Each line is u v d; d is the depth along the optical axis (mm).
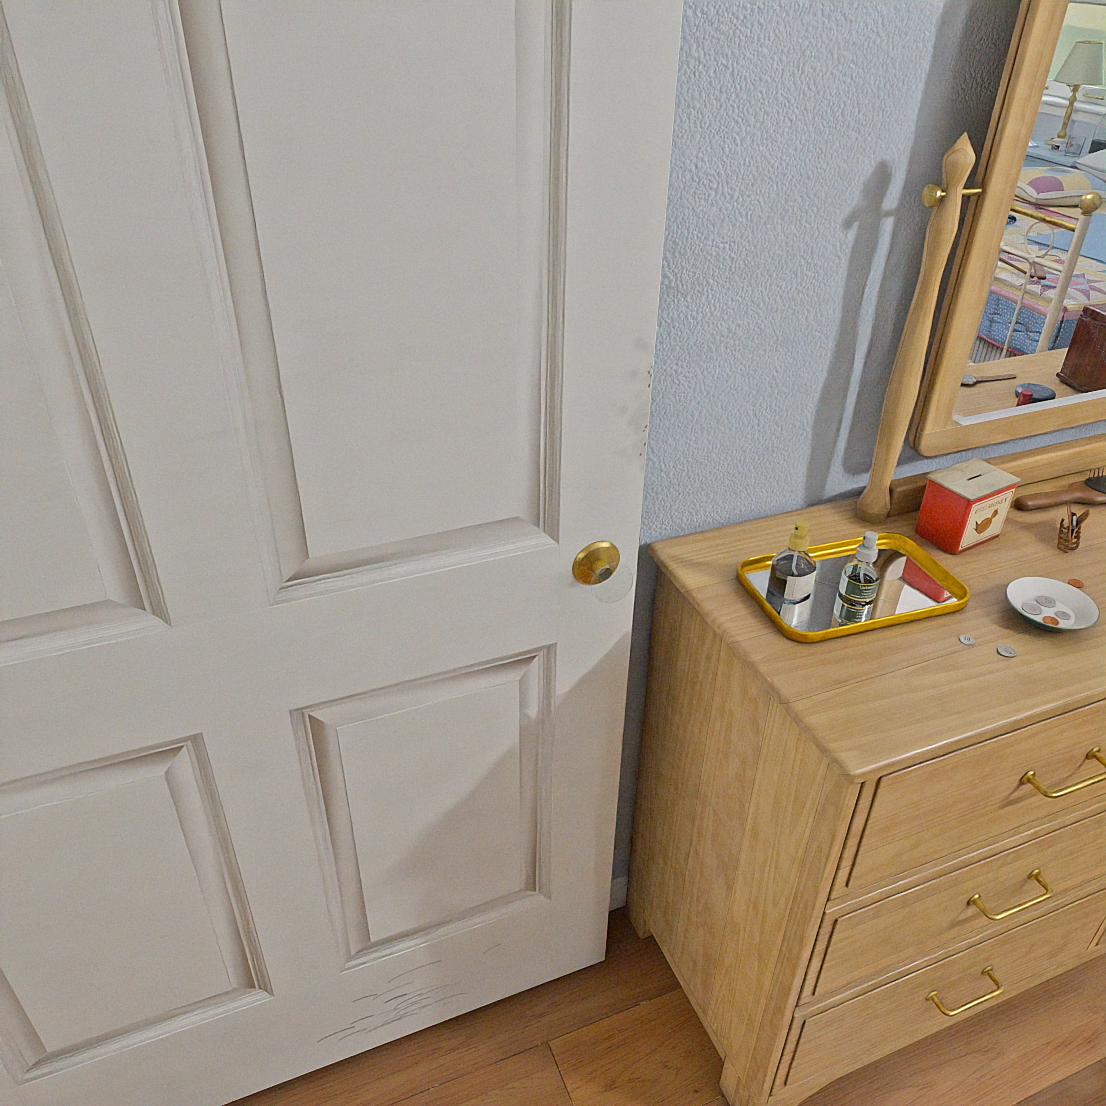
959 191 1115
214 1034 1386
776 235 1152
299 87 771
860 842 1085
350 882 1333
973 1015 1648
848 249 1205
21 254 763
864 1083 1548
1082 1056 1591
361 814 1260
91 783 1068
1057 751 1152
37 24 683
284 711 1113
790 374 1279
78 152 735
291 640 1061
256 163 789
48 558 902
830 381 1315
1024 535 1351
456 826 1350
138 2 699
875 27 1056
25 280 774
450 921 1481
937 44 1098
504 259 919
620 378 1044
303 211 824
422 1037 1598
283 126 782
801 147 1101
